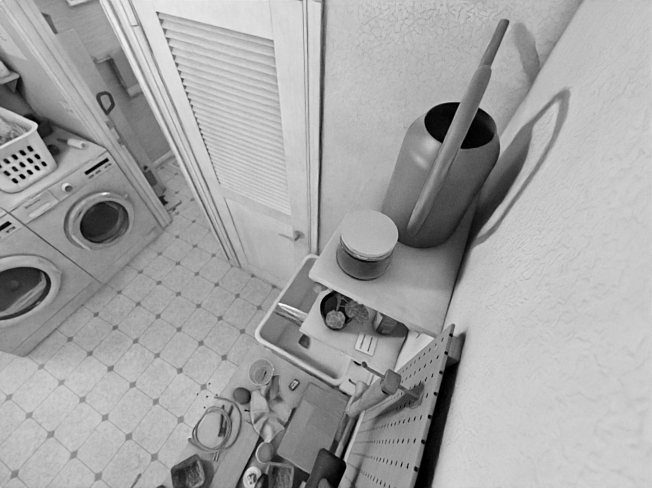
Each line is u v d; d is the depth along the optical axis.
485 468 0.209
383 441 0.454
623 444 0.123
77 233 2.032
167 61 1.156
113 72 2.582
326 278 0.539
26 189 1.762
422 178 0.458
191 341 2.203
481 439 0.230
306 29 0.799
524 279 0.277
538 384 0.192
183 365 2.100
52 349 2.146
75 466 1.748
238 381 1.248
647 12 0.269
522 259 0.301
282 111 1.062
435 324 0.491
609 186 0.211
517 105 0.702
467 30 0.644
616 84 0.267
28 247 1.840
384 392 0.371
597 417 0.140
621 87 0.256
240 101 1.131
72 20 2.197
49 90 1.834
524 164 0.442
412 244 0.573
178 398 1.975
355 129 0.969
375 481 0.397
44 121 2.087
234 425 1.153
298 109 1.021
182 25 1.019
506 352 0.251
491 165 0.447
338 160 1.105
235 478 1.042
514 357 0.235
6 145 1.569
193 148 1.530
